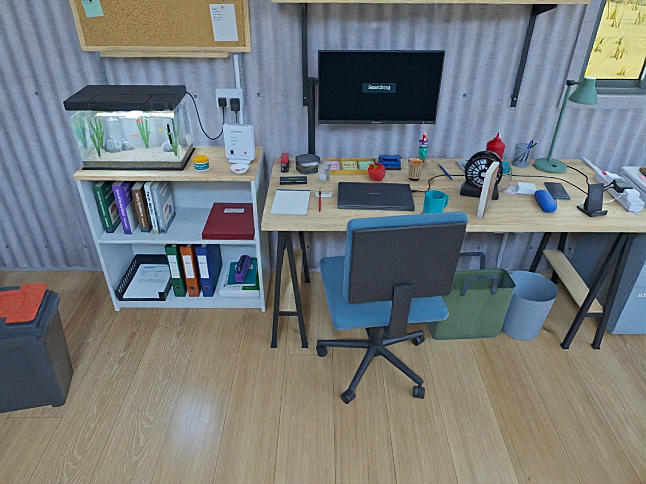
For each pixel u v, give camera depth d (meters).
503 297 2.267
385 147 2.464
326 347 2.373
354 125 2.407
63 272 2.873
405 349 2.364
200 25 2.121
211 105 2.356
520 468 1.849
